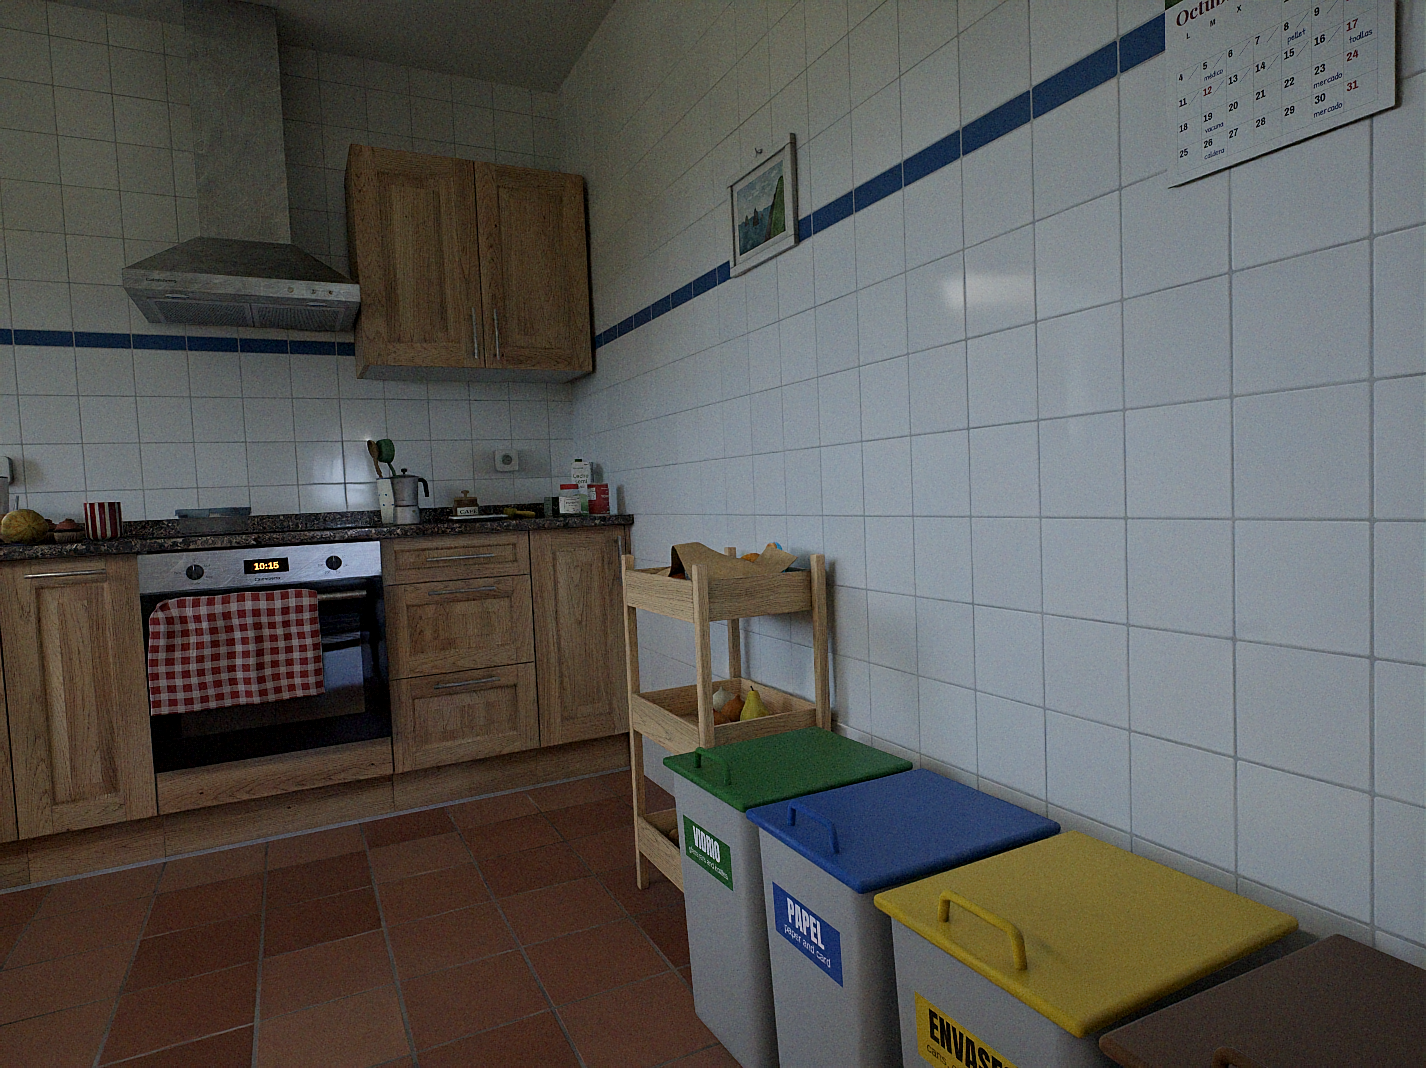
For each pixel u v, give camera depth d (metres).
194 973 1.771
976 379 1.411
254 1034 1.555
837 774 1.421
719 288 2.202
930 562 1.540
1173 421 1.104
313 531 2.404
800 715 1.811
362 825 2.557
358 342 2.859
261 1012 1.623
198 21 2.569
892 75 1.550
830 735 1.647
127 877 2.259
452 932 1.895
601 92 2.873
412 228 2.775
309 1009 1.626
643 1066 1.423
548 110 3.301
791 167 1.840
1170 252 1.093
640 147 2.605
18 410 2.585
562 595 2.787
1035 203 1.280
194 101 2.570
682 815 1.517
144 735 2.268
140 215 2.711
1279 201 0.971
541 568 2.748
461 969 1.743
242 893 2.134
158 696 2.178
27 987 1.745
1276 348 0.984
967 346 1.424
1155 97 1.098
